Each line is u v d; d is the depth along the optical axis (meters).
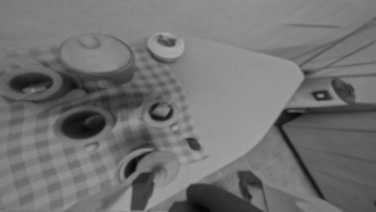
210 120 0.219
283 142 1.374
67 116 0.123
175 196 0.877
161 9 0.281
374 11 0.658
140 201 0.064
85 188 0.139
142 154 0.146
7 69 0.123
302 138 1.166
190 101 0.219
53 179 0.133
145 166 0.119
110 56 0.117
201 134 0.205
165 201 0.848
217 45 0.292
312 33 0.741
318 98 1.032
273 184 0.061
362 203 0.946
